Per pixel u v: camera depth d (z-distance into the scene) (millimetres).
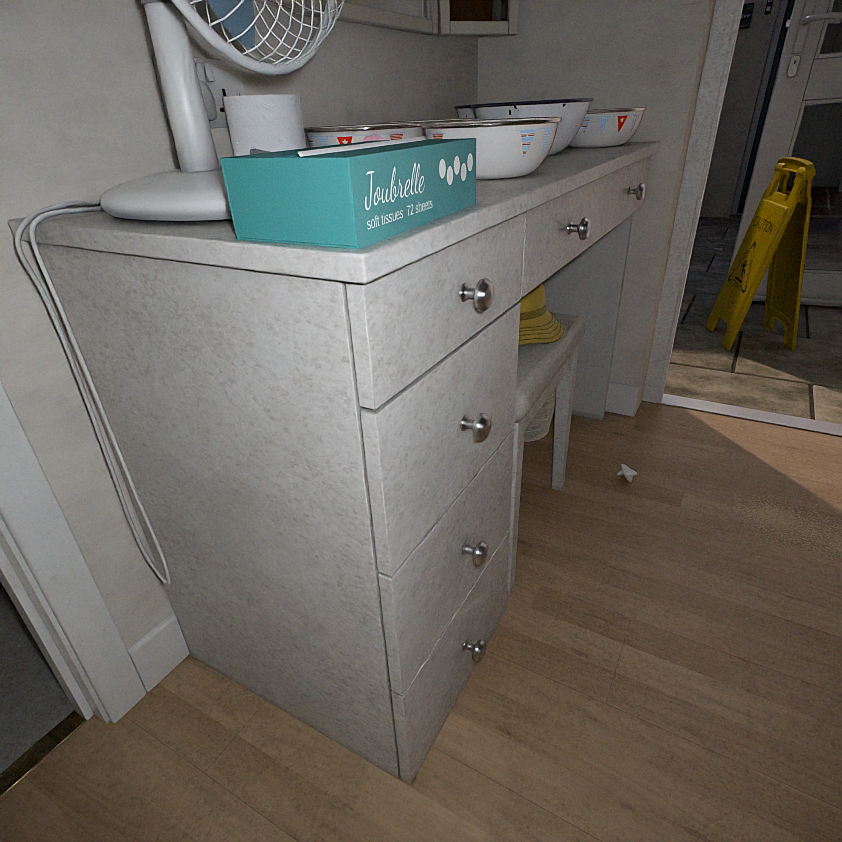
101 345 663
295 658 787
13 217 632
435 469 625
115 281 589
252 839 741
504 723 862
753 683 905
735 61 3929
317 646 737
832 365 1936
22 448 678
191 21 445
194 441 657
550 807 758
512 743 835
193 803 783
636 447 1531
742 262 2081
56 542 740
